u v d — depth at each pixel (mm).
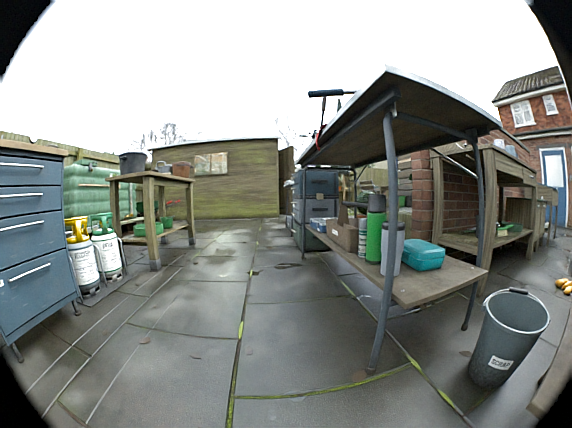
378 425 273
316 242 2023
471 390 249
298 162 1706
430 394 318
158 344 571
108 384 269
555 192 924
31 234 285
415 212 1336
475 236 980
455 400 249
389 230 472
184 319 790
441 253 582
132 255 1684
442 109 452
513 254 1144
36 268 282
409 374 432
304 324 819
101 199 2167
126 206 2893
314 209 1974
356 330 741
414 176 1319
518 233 860
